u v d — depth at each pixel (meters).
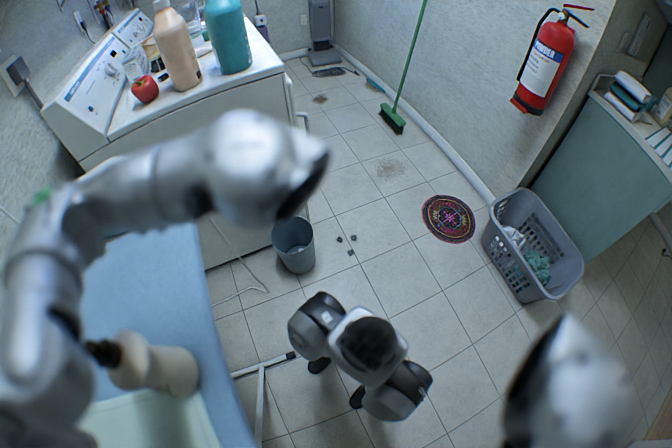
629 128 0.629
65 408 0.071
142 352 0.215
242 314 1.226
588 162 0.896
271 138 0.172
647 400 0.723
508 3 0.775
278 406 1.007
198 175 0.166
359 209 1.515
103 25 0.899
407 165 1.680
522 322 1.138
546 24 0.594
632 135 0.627
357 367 0.420
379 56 1.959
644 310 1.037
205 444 0.262
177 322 0.353
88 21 0.735
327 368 1.095
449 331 1.153
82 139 0.527
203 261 1.245
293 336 0.548
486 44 1.021
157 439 0.257
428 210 1.498
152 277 0.391
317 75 2.315
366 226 1.458
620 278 1.185
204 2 1.604
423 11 1.187
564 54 0.608
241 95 0.693
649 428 0.613
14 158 0.365
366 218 1.483
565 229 1.152
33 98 0.419
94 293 0.372
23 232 0.106
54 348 0.077
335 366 1.099
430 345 1.126
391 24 1.610
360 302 1.248
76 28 0.640
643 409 0.703
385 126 1.885
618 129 0.684
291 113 0.822
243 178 0.162
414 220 1.469
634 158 0.652
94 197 0.157
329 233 1.442
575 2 0.506
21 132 0.390
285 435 0.938
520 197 1.273
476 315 1.182
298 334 0.522
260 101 0.736
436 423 0.938
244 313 1.229
